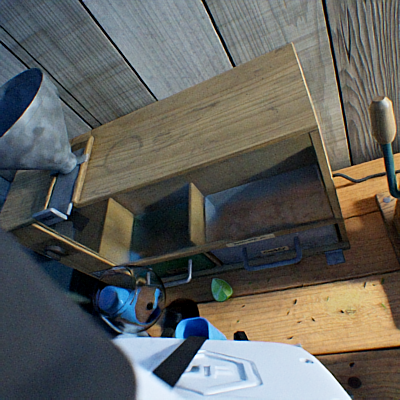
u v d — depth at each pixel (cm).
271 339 55.5
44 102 36.8
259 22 43.0
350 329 50.9
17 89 44.7
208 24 43.2
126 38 44.6
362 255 55.7
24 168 40.8
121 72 49.0
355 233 58.2
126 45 45.4
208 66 48.4
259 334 56.9
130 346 13.6
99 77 49.7
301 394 9.5
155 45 45.5
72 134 59.7
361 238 57.3
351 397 14.1
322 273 57.3
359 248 56.6
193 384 10.0
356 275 54.5
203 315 63.5
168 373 8.9
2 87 44.1
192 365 11.7
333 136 61.3
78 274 82.9
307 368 11.9
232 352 13.1
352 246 57.3
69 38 44.3
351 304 52.6
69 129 58.6
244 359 12.4
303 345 52.8
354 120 58.0
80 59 47.1
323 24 43.3
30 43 44.8
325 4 41.2
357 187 62.6
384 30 44.1
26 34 43.7
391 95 53.4
